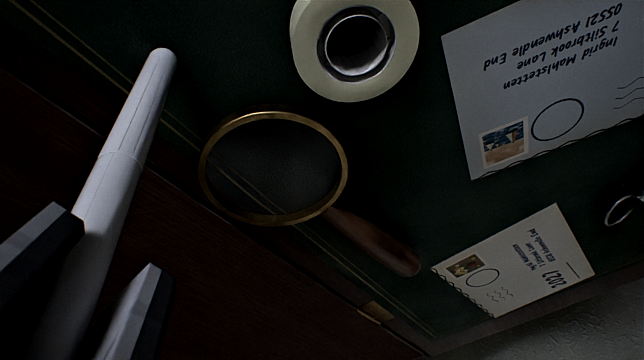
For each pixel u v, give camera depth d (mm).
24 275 59
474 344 750
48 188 211
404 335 419
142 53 166
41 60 163
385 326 401
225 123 187
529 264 339
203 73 176
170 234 250
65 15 151
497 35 181
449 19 173
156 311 75
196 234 254
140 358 64
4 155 192
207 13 158
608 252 348
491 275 344
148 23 157
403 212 266
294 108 191
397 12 148
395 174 239
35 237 67
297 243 276
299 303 336
